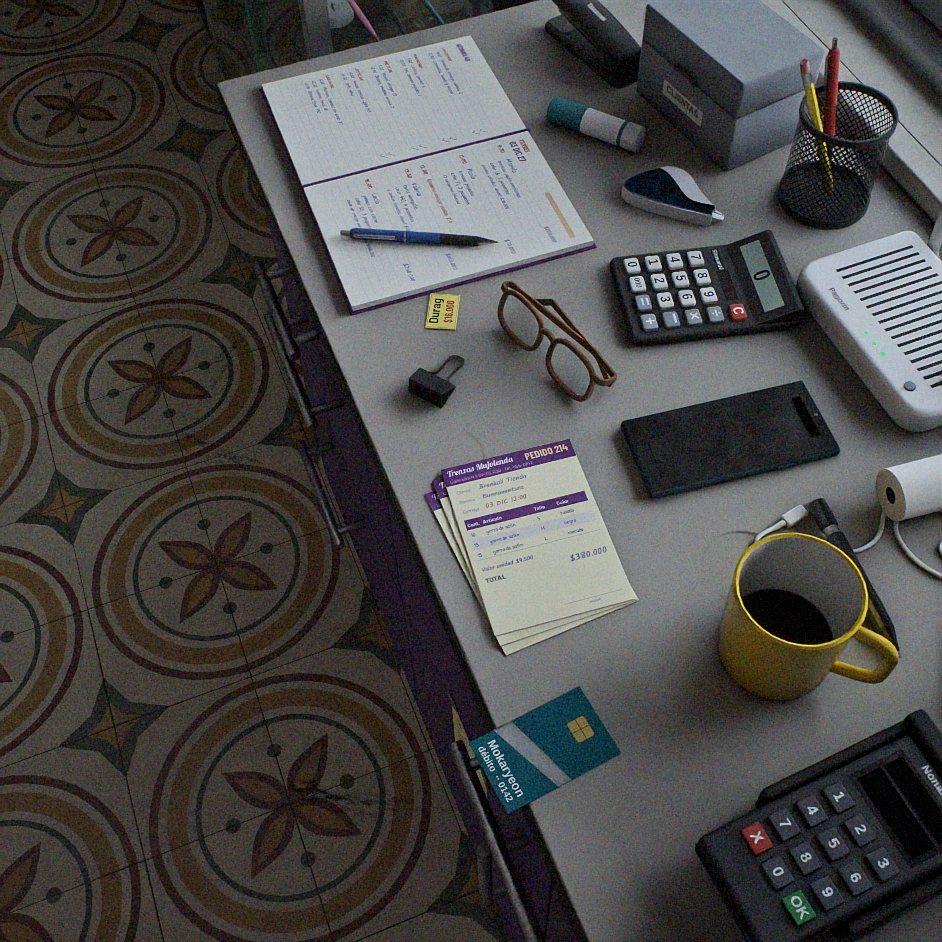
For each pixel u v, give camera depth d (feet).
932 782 2.263
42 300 6.751
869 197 3.319
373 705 5.236
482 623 2.618
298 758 5.098
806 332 3.103
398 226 3.339
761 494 2.804
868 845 2.196
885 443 2.885
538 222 3.336
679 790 2.385
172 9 8.417
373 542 4.446
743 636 2.344
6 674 5.365
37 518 5.864
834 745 2.434
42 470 6.039
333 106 3.663
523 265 3.266
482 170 3.471
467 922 4.682
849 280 3.076
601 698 2.507
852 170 3.419
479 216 3.356
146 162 7.442
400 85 3.718
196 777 5.059
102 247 6.996
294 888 4.774
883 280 3.074
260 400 6.278
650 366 3.046
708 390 2.995
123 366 6.442
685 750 2.435
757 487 2.817
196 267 6.880
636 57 3.663
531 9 3.986
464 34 3.911
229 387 6.336
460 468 2.855
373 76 3.748
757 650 2.332
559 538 2.731
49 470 6.038
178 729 5.190
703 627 2.600
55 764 5.108
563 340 2.939
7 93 7.888
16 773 5.089
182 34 8.236
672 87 3.514
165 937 4.674
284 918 4.706
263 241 6.995
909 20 3.643
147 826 4.939
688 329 3.073
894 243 3.153
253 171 3.535
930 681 2.513
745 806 2.363
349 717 5.205
